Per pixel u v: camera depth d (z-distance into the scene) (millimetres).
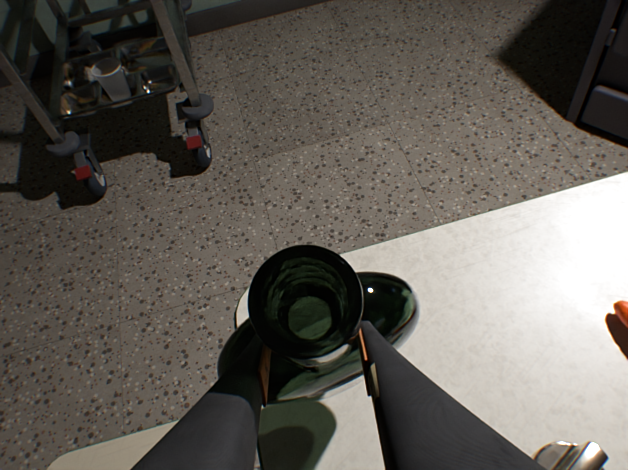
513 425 352
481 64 1576
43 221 1417
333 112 1530
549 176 1298
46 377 1142
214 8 1794
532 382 367
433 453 104
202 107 1320
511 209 455
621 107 1252
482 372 376
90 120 1646
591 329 384
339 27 1776
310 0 1857
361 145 1438
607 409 350
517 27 1661
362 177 1370
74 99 1349
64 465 640
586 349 376
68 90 1338
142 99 1676
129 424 1059
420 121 1465
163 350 1147
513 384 368
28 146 1610
